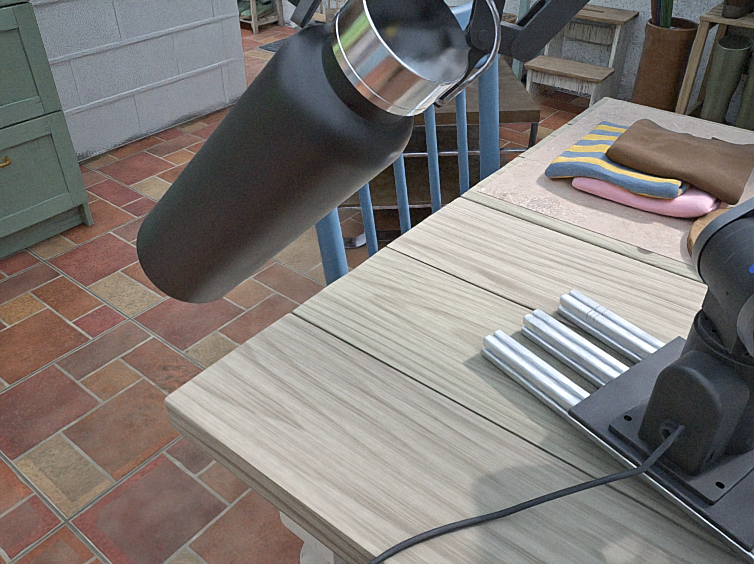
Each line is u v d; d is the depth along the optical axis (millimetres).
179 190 371
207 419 505
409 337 582
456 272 663
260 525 1289
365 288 641
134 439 1464
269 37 4005
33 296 1892
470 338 581
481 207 771
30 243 2104
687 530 428
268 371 547
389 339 580
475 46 294
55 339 1738
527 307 620
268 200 324
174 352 1697
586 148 840
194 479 1378
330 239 780
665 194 735
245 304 1860
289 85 281
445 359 559
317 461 472
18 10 1773
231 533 1275
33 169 1973
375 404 517
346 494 450
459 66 275
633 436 450
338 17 268
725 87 2449
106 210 2292
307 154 292
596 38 2977
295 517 464
